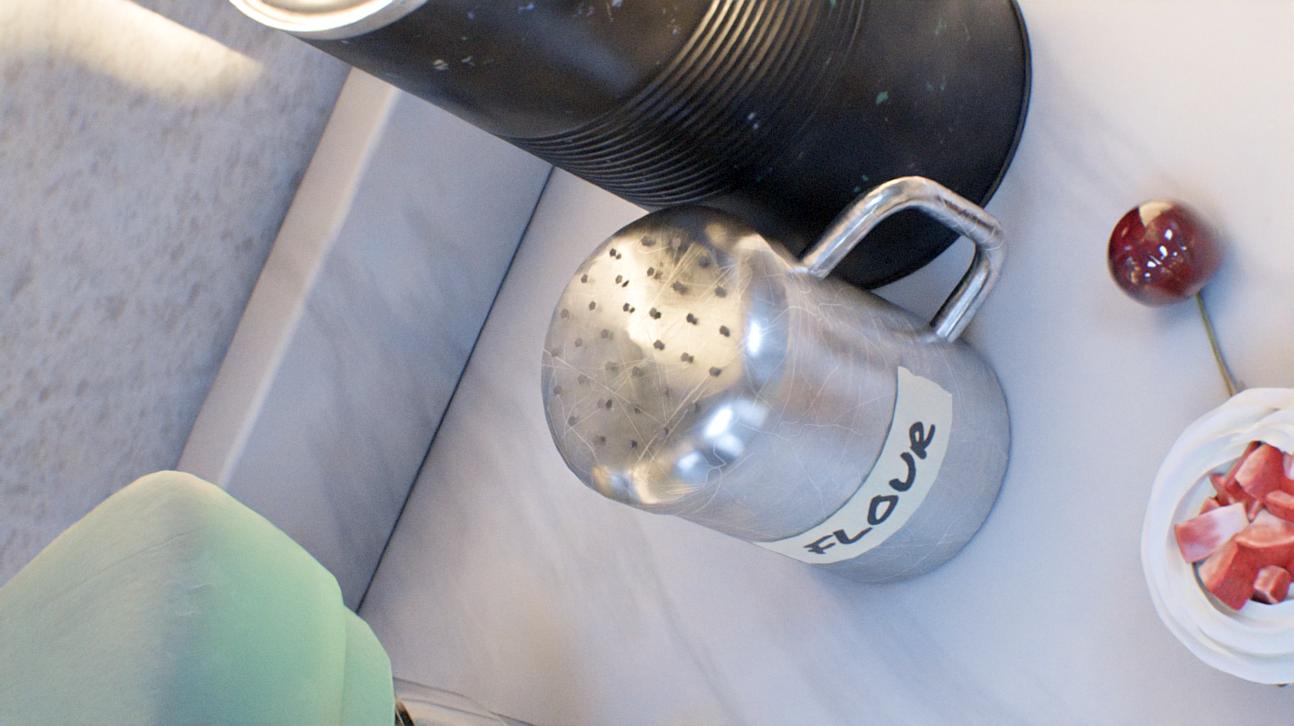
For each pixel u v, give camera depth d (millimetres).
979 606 693
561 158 665
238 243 783
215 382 782
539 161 814
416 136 778
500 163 803
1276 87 679
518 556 790
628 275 644
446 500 813
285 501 788
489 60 610
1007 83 716
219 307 786
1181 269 661
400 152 776
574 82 624
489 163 801
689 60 633
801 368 626
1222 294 674
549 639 775
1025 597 685
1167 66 700
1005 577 690
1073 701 670
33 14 714
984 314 714
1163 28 703
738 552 743
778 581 732
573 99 630
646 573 760
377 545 818
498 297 821
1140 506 672
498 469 803
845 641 715
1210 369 670
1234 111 685
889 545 683
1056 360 698
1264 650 596
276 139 781
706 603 745
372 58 610
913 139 693
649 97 637
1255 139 679
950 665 694
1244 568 595
